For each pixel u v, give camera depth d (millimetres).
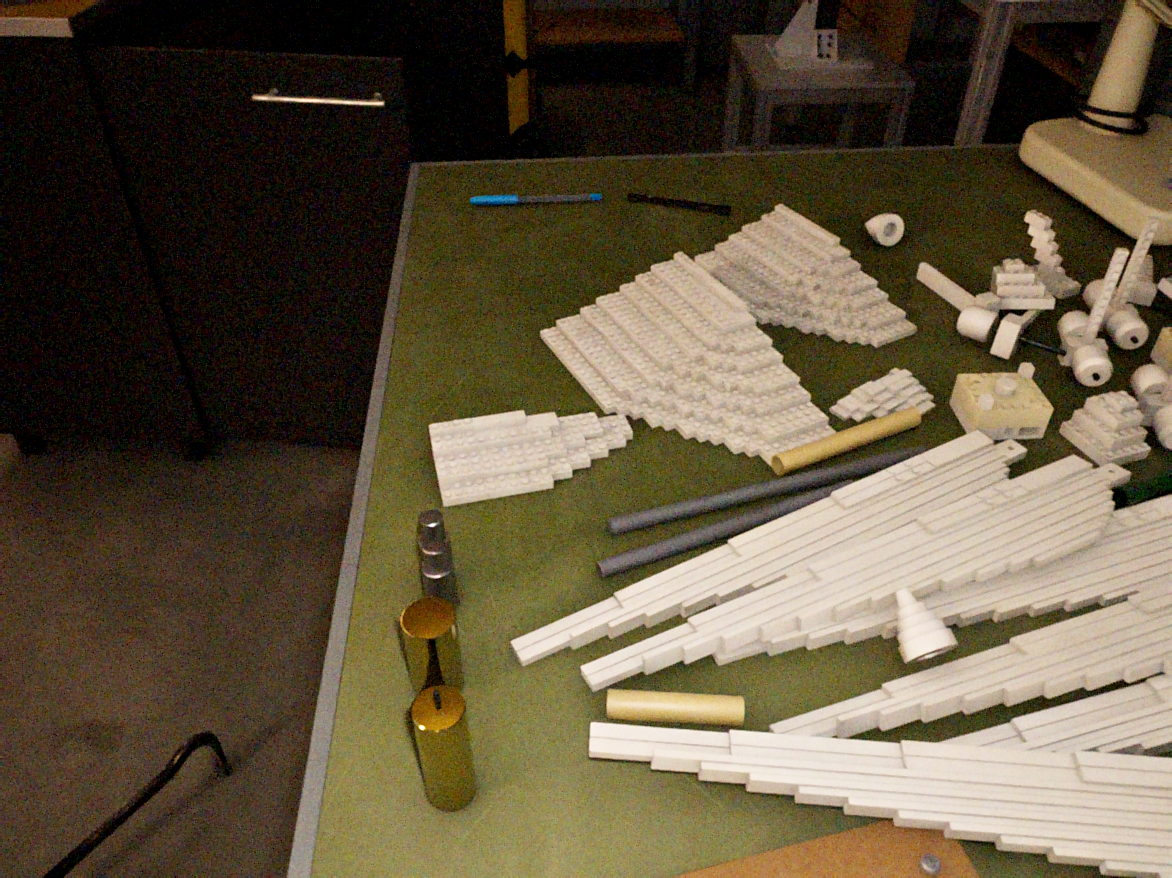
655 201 1042
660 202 1041
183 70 1370
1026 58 4088
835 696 529
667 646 530
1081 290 891
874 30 3799
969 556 581
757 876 436
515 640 553
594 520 642
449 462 672
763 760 462
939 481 656
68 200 1515
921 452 684
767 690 532
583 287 897
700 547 622
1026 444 707
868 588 561
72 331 1679
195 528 1775
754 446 693
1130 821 451
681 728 512
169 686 1491
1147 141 1079
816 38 2474
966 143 2054
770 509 635
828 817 471
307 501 1835
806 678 538
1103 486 630
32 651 1546
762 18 3833
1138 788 462
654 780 488
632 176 1106
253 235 1530
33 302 1645
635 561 600
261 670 1515
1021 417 699
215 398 1767
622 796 481
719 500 644
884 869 438
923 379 775
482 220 1013
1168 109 1317
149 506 1824
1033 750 488
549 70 3967
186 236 1550
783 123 3466
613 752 468
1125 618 554
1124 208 966
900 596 548
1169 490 645
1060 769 468
